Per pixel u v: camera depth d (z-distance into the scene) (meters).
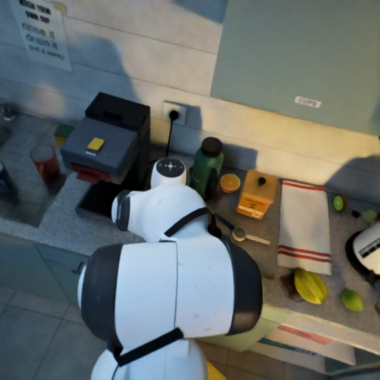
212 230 0.489
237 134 1.159
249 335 1.360
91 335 1.698
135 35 0.954
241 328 0.363
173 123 1.189
